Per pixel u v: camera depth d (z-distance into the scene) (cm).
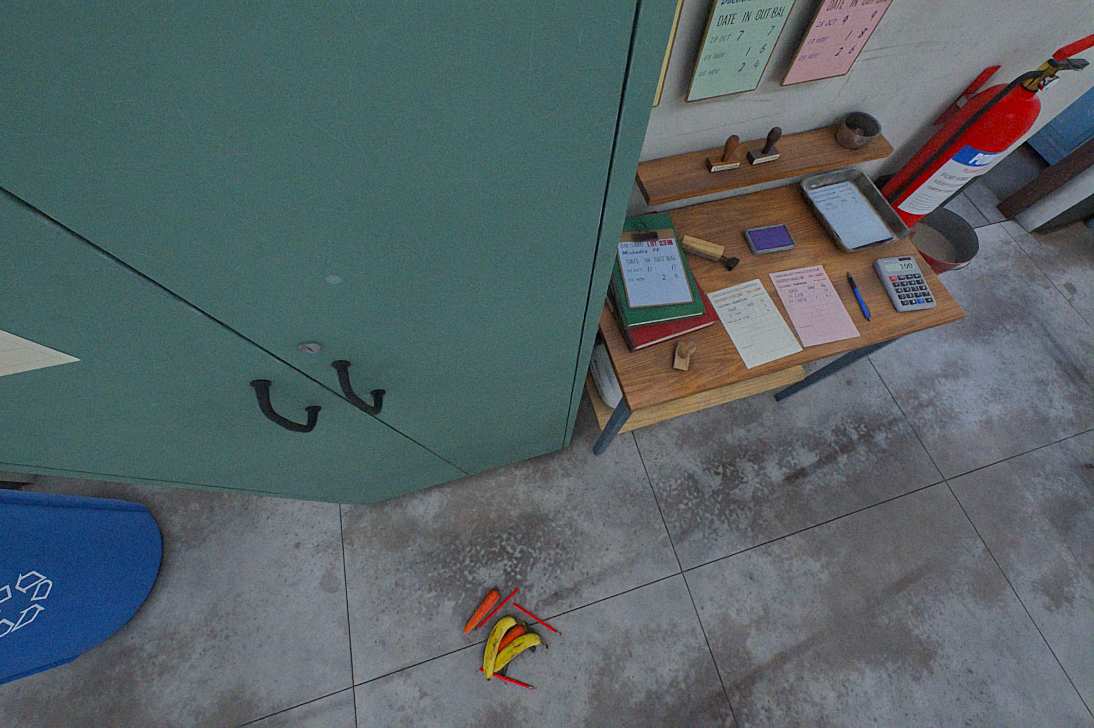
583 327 58.3
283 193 25.9
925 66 85.3
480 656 128.2
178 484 68.7
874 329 92.0
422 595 134.1
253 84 20.1
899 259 97.6
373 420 67.5
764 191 107.3
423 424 77.1
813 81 80.5
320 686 123.8
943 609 138.1
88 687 121.7
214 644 126.9
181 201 24.5
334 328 40.7
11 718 118.3
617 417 101.7
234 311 34.4
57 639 108.4
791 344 89.5
